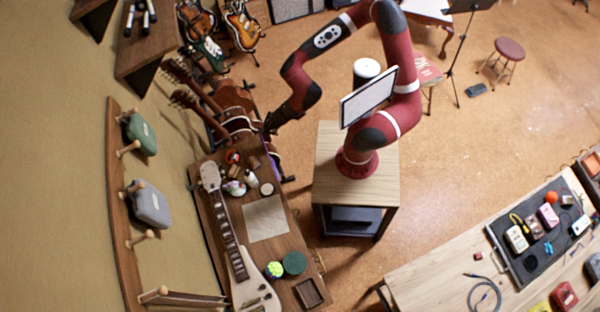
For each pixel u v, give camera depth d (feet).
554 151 7.558
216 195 4.094
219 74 7.838
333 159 4.588
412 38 9.170
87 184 1.748
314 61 8.687
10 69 0.993
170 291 2.079
